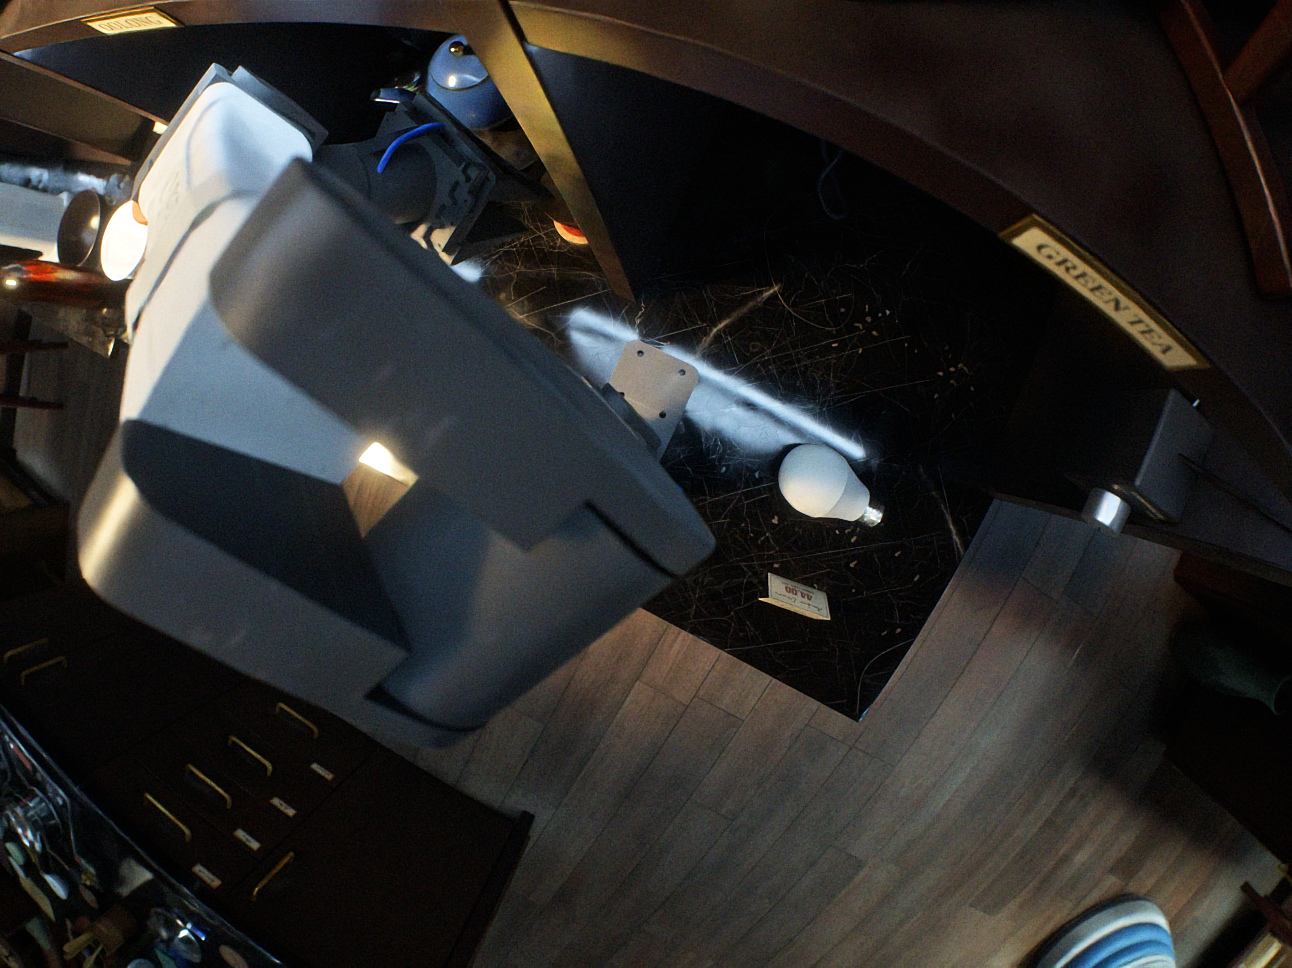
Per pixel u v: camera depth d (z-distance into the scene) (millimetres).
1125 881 1085
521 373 86
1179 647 904
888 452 432
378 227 74
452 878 1283
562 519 105
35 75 382
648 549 113
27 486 1928
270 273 71
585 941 1685
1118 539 981
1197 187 64
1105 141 72
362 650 118
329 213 67
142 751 1183
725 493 482
